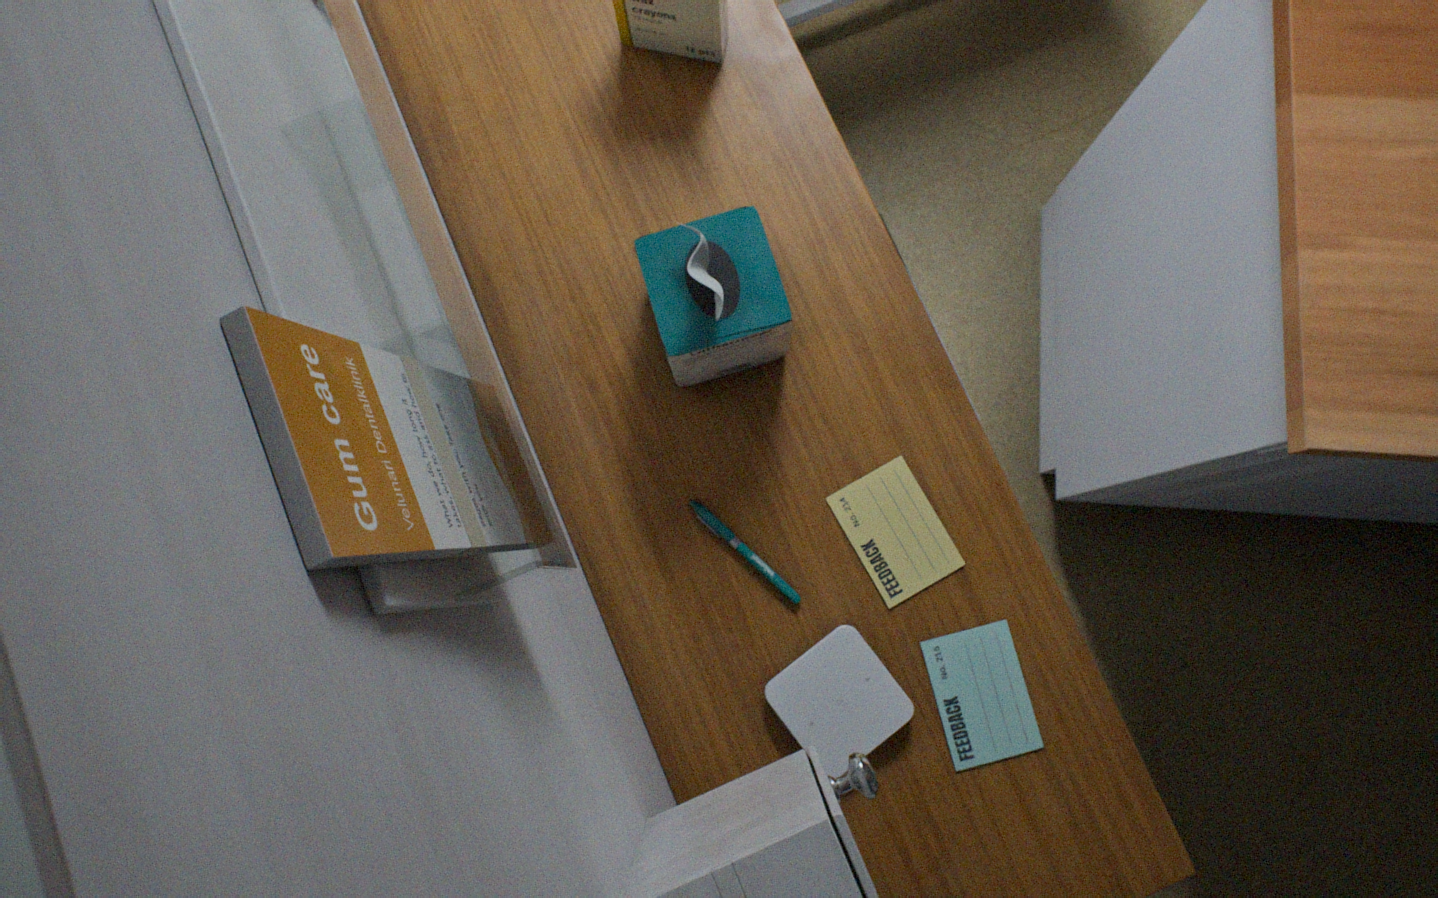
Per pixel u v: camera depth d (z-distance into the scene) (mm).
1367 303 839
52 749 176
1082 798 819
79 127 285
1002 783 821
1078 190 1536
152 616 221
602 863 511
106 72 319
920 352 885
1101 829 814
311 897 236
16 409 205
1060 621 844
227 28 449
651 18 884
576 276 900
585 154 920
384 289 537
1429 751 1588
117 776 189
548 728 519
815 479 866
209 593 248
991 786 821
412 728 340
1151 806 817
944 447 870
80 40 311
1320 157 862
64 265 246
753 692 835
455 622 438
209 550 257
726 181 915
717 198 912
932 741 827
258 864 221
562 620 677
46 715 178
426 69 937
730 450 871
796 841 484
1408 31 882
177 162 345
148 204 308
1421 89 872
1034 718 828
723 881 481
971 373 1700
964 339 1711
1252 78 999
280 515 307
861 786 622
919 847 813
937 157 1770
